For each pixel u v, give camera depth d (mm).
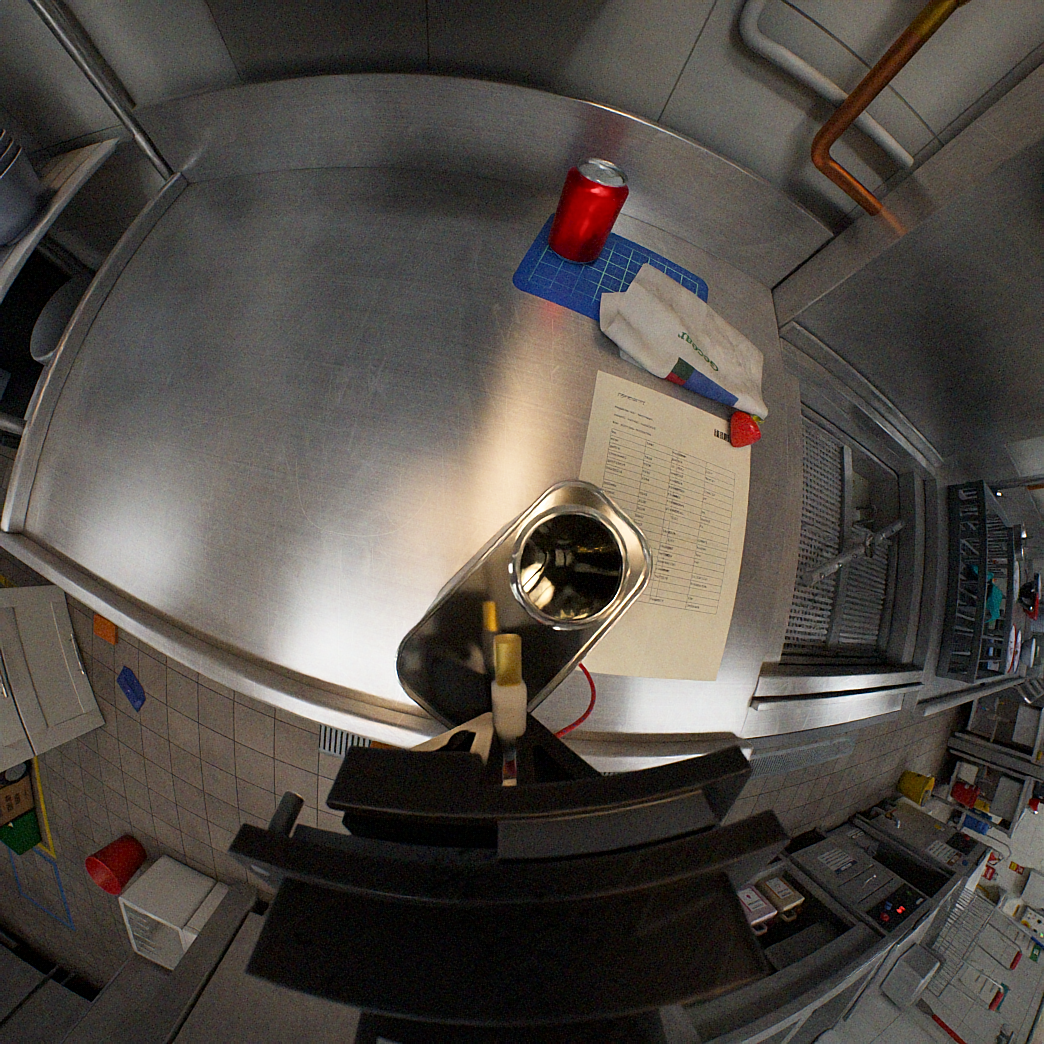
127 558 245
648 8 111
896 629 476
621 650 315
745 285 393
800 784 1306
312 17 118
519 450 318
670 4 102
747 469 355
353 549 290
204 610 260
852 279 252
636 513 329
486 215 341
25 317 350
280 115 215
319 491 290
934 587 439
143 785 824
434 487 305
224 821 893
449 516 305
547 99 218
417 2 121
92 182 218
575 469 324
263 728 996
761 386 373
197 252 281
